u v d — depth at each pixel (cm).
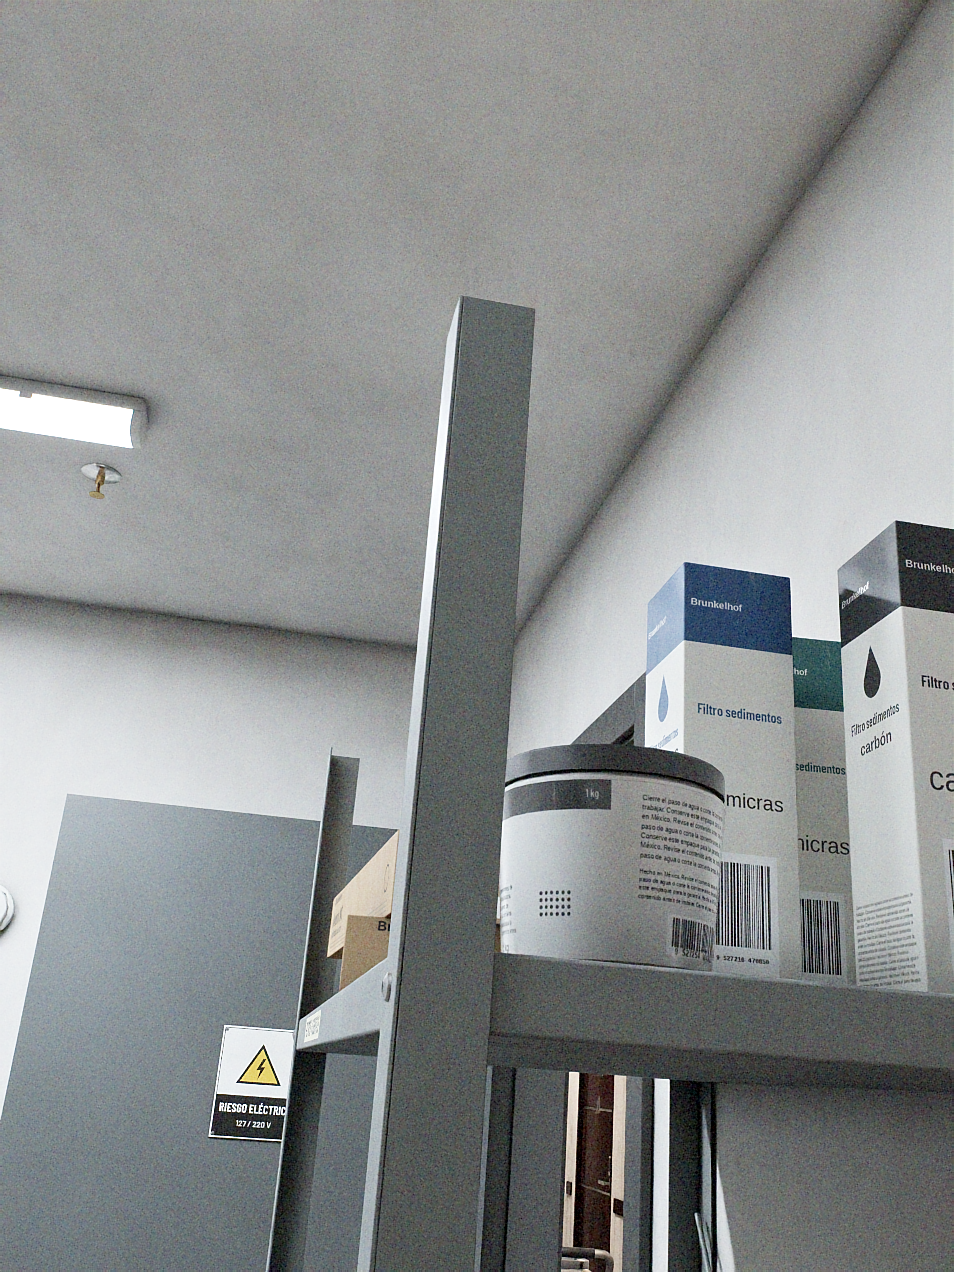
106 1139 212.7
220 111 128.0
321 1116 221.1
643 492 182.4
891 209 110.9
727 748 66.7
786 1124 106.8
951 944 55.5
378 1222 38.9
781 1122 107.9
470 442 50.1
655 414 179.0
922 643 61.1
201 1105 217.7
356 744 273.6
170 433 194.9
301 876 235.9
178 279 156.2
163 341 170.0
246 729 269.7
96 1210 208.5
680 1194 122.5
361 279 153.5
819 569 115.8
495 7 113.2
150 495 217.0
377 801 269.9
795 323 130.6
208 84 124.6
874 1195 90.8
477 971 42.4
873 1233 90.2
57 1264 204.5
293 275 153.7
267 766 267.7
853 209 119.4
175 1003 223.0
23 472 211.9
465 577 47.8
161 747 264.5
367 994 53.1
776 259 139.1
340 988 81.3
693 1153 124.2
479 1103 40.8
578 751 51.9
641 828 50.5
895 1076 54.2
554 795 51.7
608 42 116.0
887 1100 90.8
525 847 52.1
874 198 114.9
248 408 185.7
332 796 130.0
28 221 147.3
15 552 246.6
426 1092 40.6
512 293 154.0
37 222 147.4
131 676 268.8
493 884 43.6
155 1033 220.5
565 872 50.4
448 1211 39.5
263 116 128.3
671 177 132.5
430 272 151.1
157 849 232.3
